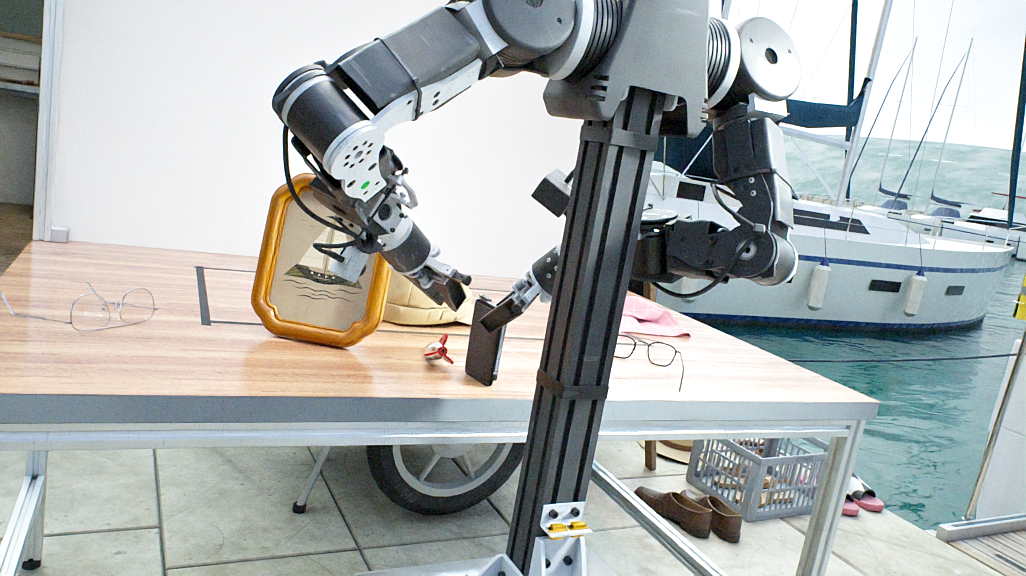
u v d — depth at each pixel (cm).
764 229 79.7
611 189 82.7
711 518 227.8
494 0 69.0
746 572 211.6
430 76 66.7
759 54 84.4
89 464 210.0
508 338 135.8
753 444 280.6
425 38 67.9
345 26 166.3
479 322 104.3
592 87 82.4
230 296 132.5
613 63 75.3
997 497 421.2
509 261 195.9
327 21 164.6
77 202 153.6
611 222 82.7
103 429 84.8
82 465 208.8
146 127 155.4
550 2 71.8
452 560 193.0
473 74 71.2
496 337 104.9
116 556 171.8
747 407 122.4
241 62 159.7
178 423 87.9
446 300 97.7
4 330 97.3
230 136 162.2
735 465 248.0
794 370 148.3
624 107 79.9
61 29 143.5
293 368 101.4
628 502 194.0
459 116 181.4
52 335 98.4
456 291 99.6
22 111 560.7
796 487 250.5
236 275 148.9
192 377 92.2
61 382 84.2
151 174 157.8
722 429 123.8
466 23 70.0
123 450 221.1
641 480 261.6
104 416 83.5
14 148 563.9
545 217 197.1
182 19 153.4
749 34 84.2
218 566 174.4
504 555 94.4
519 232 195.1
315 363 104.9
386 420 97.3
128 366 92.2
